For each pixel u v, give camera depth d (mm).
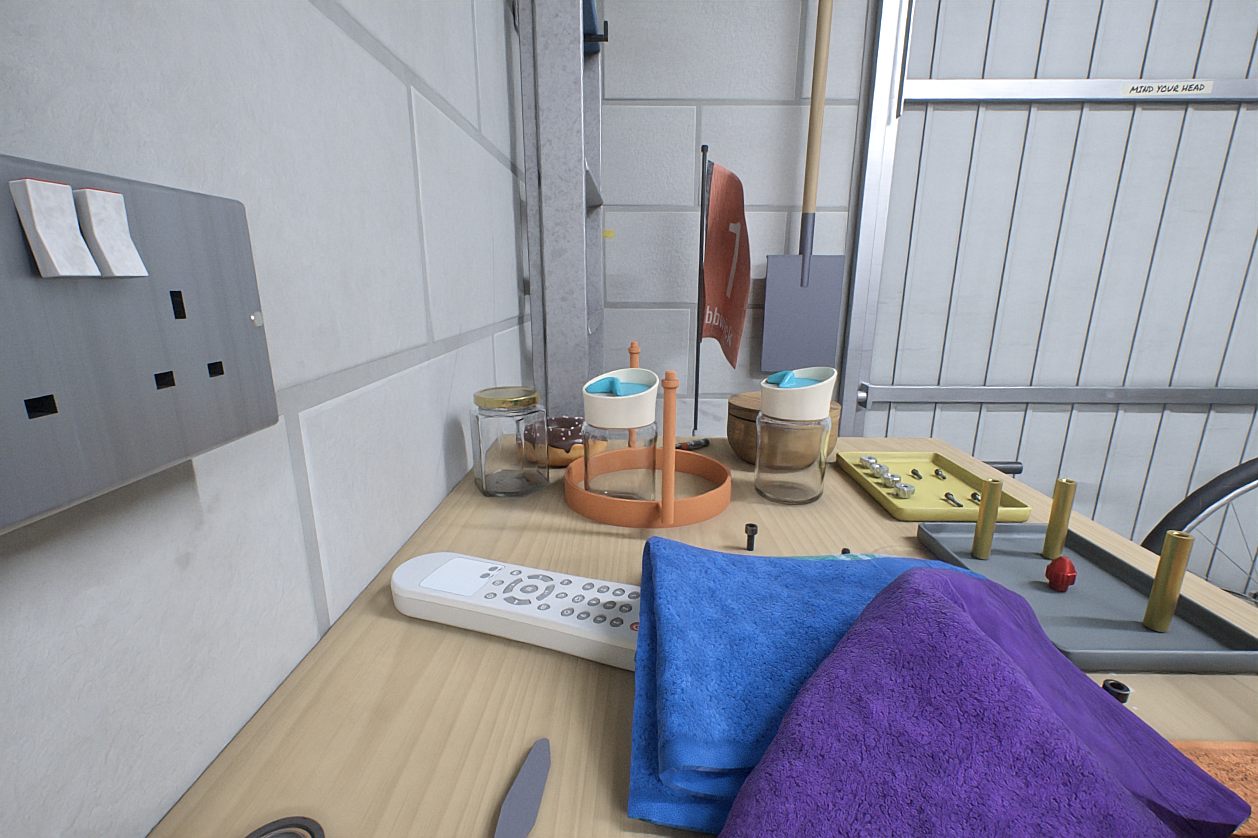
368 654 326
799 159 1331
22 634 177
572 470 581
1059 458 1551
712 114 1309
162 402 177
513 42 862
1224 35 1289
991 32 1289
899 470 633
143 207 170
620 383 534
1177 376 1483
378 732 270
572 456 637
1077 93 1301
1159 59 1303
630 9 1257
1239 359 1476
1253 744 258
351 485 381
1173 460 1548
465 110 626
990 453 1550
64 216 142
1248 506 1579
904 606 235
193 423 190
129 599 215
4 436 133
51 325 144
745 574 311
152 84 223
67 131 190
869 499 557
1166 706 288
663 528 491
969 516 502
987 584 284
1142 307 1440
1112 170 1365
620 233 1379
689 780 225
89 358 154
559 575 370
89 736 199
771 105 1304
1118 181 1371
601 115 1189
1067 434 1529
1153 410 1513
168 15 231
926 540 452
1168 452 1543
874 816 186
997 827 178
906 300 1444
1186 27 1286
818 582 310
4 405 133
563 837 219
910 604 234
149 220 172
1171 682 305
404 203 464
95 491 156
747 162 1334
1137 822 175
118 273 154
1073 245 1410
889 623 232
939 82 1299
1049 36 1295
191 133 243
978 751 194
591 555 443
